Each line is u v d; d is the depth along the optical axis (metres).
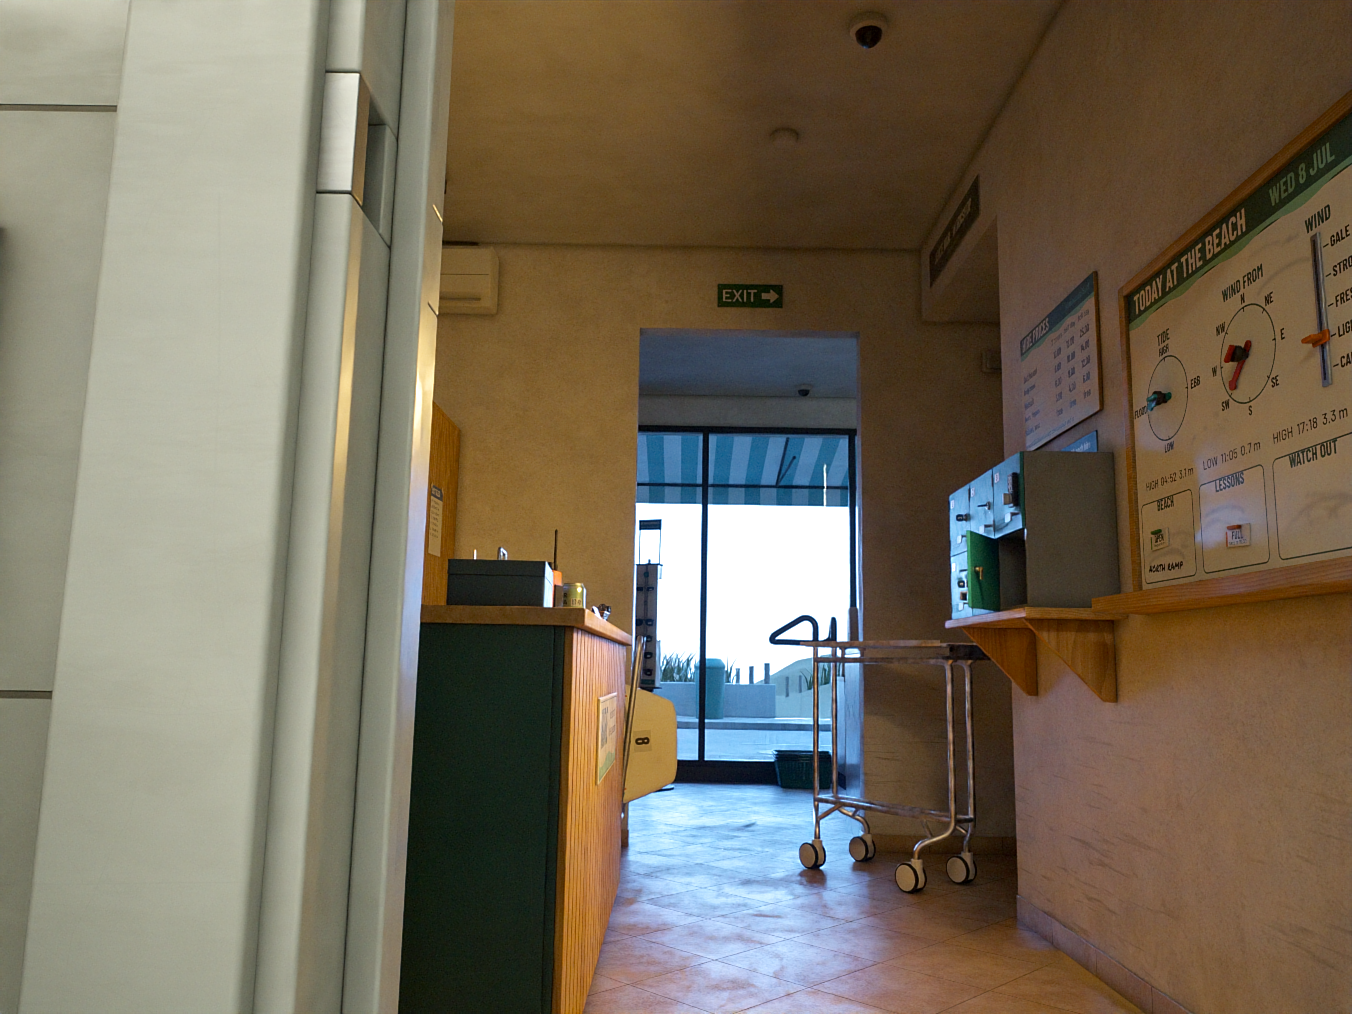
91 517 0.315
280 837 0.312
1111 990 2.632
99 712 0.306
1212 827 2.174
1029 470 2.699
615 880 3.382
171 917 0.297
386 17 0.379
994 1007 2.483
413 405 0.379
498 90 3.680
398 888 0.416
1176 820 2.332
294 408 0.328
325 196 0.344
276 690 0.317
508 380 4.922
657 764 3.977
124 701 0.306
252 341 0.323
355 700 0.357
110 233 0.329
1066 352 3.023
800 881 3.912
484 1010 1.821
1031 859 3.283
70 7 0.357
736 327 4.958
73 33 0.355
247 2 0.341
